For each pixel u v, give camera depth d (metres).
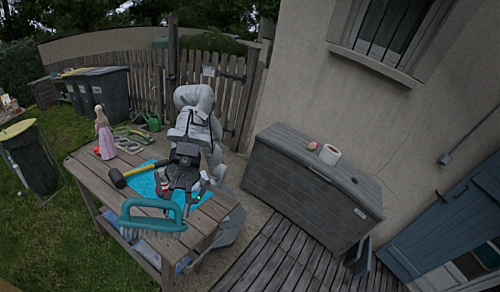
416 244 0.767
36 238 1.621
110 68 2.089
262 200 1.698
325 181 1.044
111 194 0.806
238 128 1.895
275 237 1.454
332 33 0.550
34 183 1.719
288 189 1.357
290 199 1.394
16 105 1.759
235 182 1.853
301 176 1.192
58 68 3.800
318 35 0.639
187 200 0.405
